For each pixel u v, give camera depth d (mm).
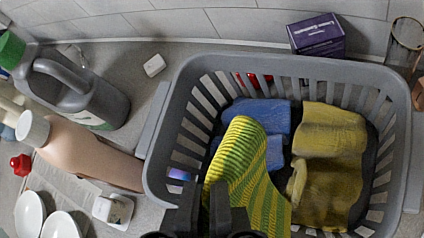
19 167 619
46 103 467
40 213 565
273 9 410
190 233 83
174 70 569
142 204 485
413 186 217
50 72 405
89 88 473
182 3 470
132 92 592
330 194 315
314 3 362
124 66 634
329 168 370
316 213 343
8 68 383
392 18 315
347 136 335
